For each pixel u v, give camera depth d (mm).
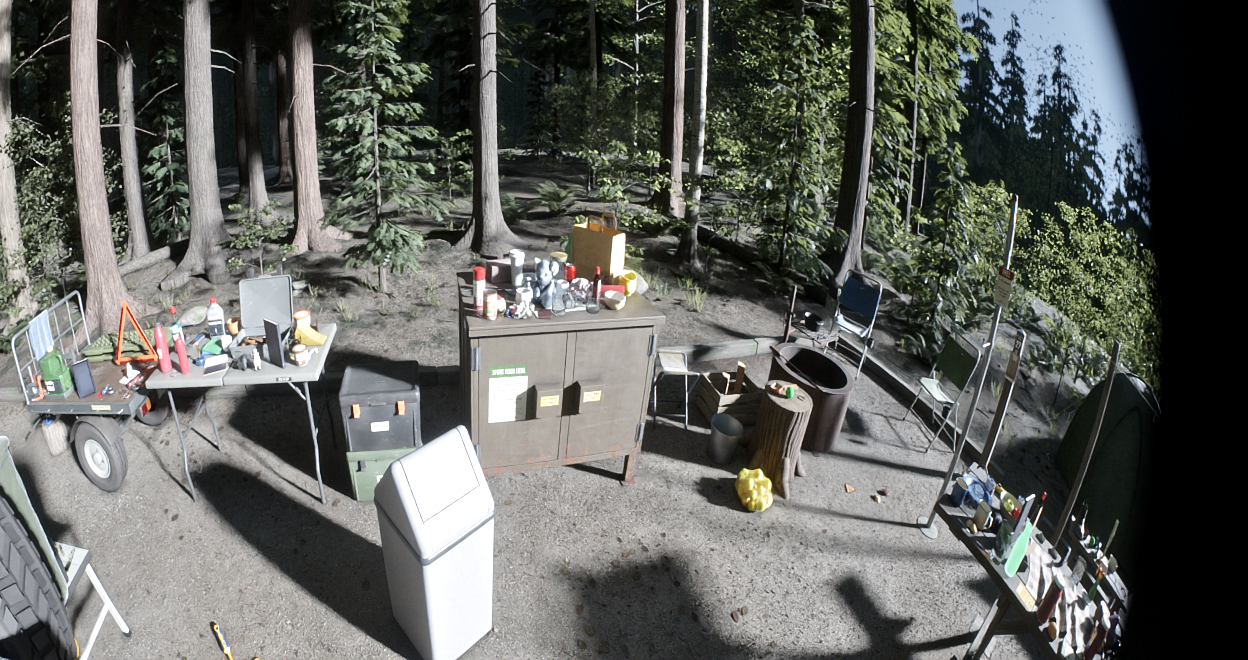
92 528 1965
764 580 1874
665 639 1713
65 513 1988
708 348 3974
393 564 1651
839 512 2142
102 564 1771
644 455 2864
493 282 2637
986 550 762
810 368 3153
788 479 2465
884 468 2377
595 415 2413
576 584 2034
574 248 2696
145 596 1701
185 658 1487
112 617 1523
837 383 2857
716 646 1627
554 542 2276
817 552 1933
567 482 2679
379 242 4814
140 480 2431
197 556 2008
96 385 2215
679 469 2716
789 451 2406
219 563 2004
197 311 4604
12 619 405
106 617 1507
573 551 2216
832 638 1461
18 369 1830
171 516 2220
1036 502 1299
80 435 2078
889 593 1523
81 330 4182
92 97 3655
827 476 2447
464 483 1541
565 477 2719
